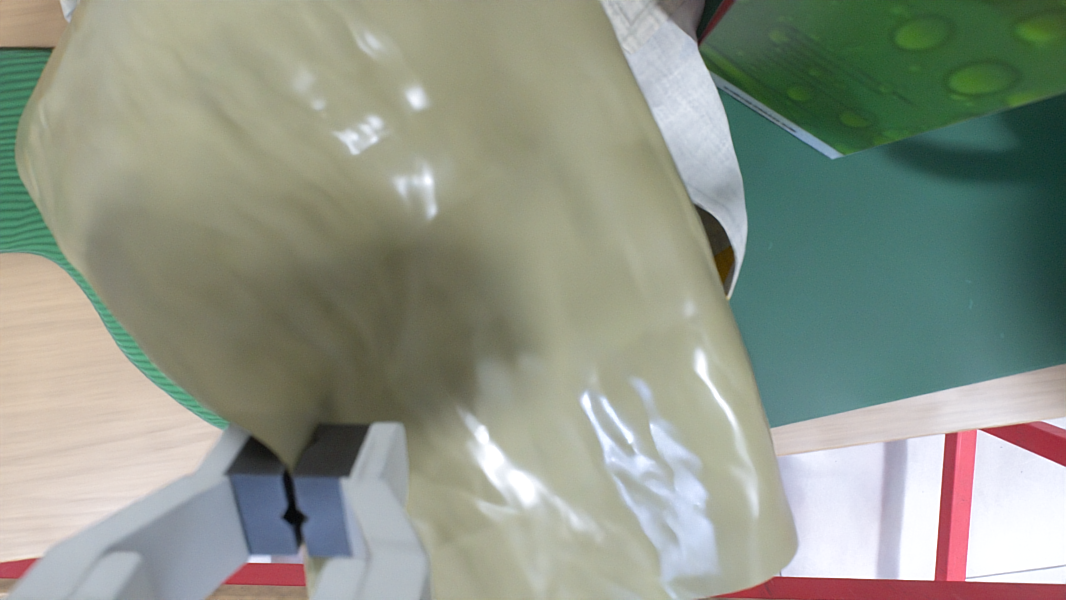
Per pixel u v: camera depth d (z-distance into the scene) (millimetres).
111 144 133
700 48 213
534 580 168
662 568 169
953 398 248
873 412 249
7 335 252
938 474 1146
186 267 121
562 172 143
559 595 172
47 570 86
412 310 150
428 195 149
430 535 150
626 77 142
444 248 151
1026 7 116
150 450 255
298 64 134
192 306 119
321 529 110
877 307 243
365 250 137
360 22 138
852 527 1156
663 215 144
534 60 139
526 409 157
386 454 110
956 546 1015
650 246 144
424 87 144
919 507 1151
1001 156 238
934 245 241
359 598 83
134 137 130
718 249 214
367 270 136
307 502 108
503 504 162
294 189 131
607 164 142
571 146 142
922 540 1156
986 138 238
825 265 242
